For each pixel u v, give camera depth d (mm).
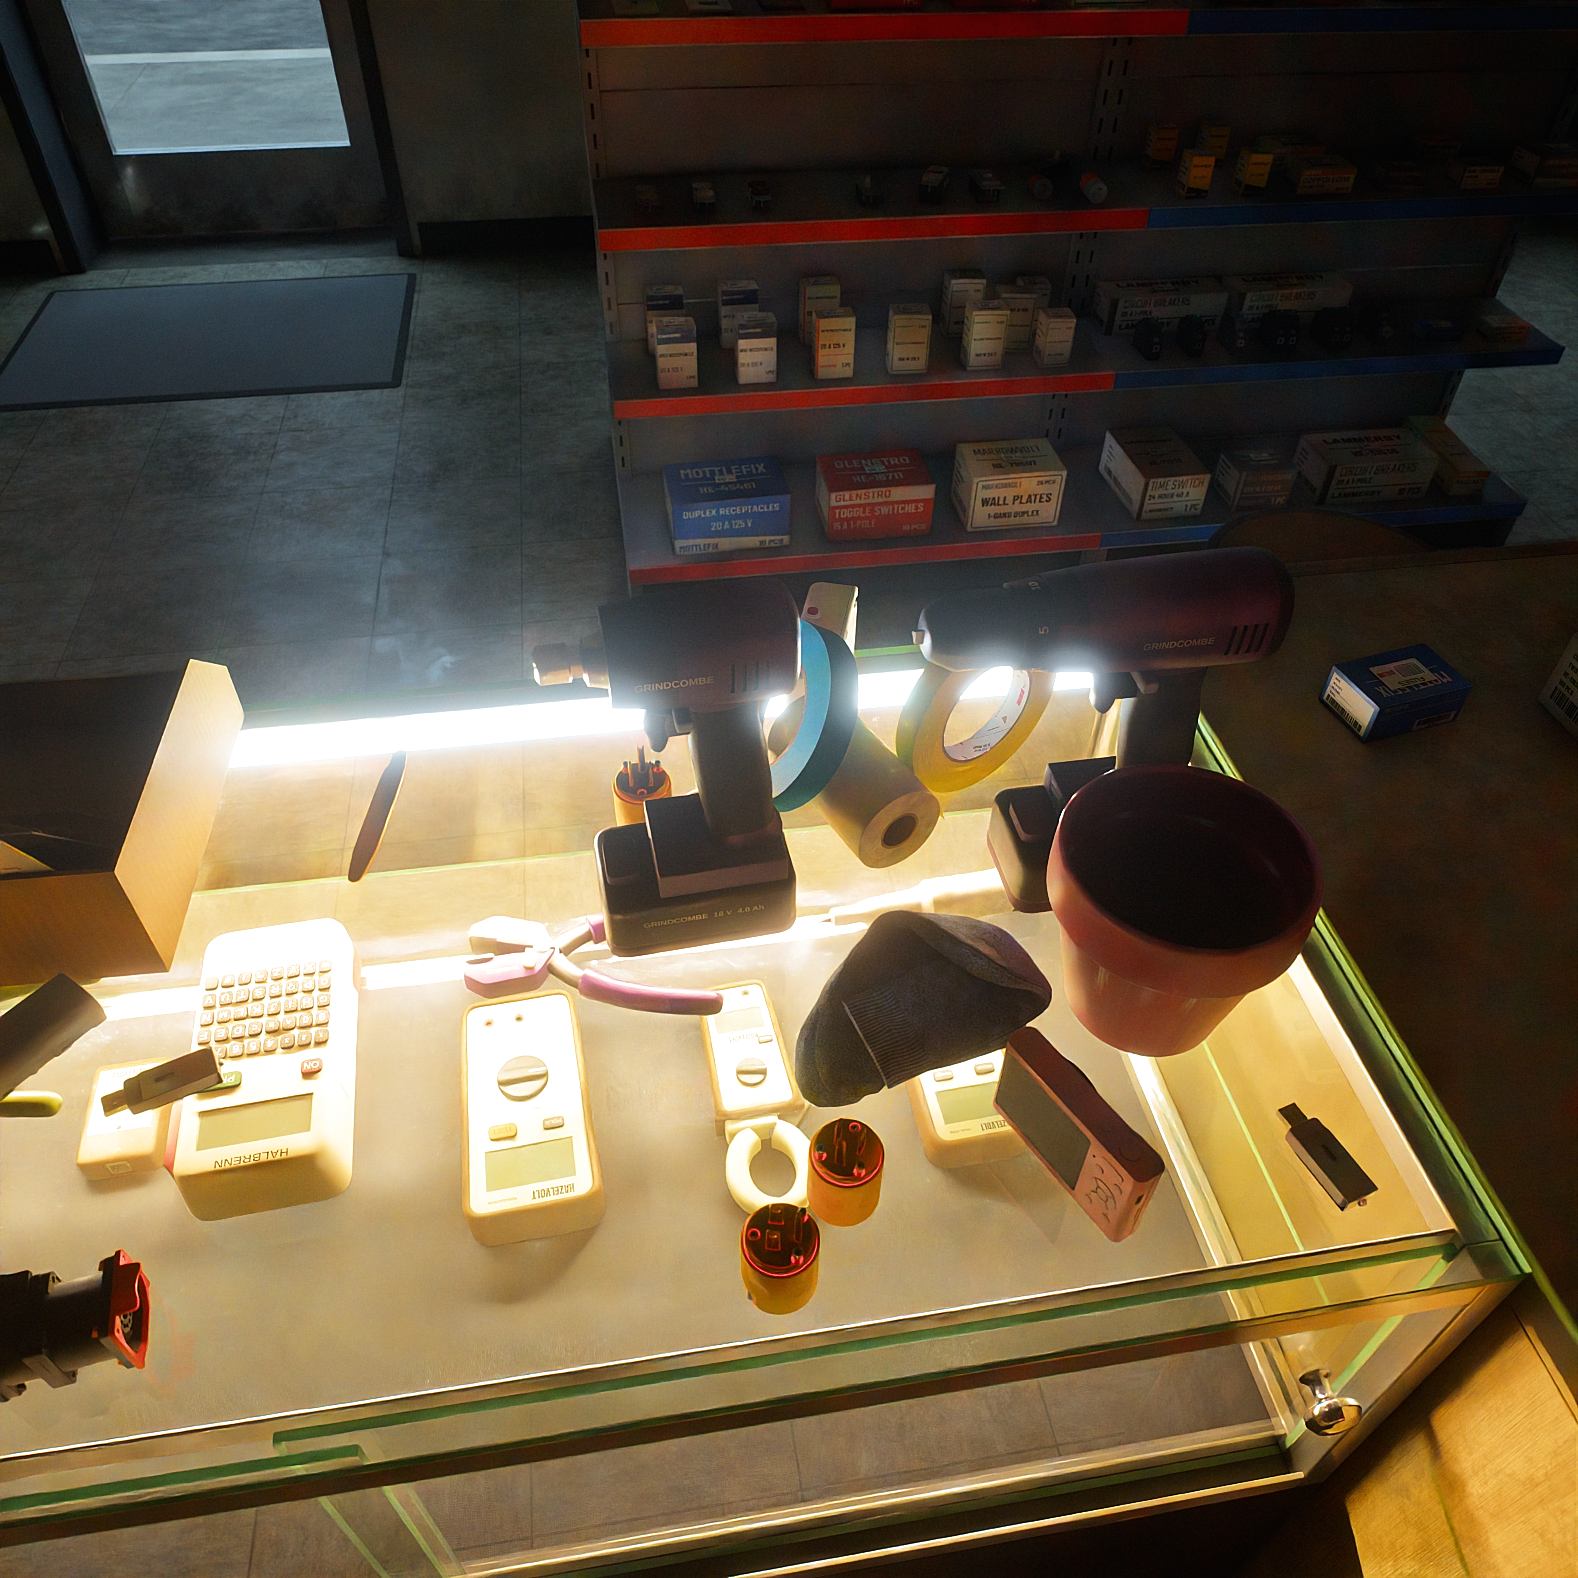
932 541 2568
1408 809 857
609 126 2237
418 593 2642
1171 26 2021
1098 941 628
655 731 665
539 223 3980
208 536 2787
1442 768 888
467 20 3563
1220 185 2331
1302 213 2280
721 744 670
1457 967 757
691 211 2178
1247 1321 599
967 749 852
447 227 3943
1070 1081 623
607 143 2257
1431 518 2716
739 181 2295
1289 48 2332
